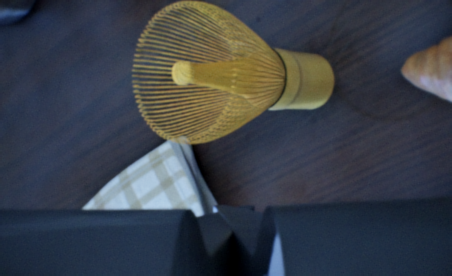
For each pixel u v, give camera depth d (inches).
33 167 22.61
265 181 17.20
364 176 15.61
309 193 16.46
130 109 19.95
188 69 13.13
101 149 20.70
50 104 22.05
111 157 20.46
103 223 2.44
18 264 2.33
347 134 15.84
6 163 23.44
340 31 15.90
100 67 20.66
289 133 16.76
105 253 2.34
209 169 18.26
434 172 14.66
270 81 14.58
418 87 14.83
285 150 16.84
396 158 15.15
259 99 14.81
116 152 20.33
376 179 15.44
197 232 2.74
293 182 16.72
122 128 20.16
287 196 16.83
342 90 15.89
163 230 2.40
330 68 15.98
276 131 16.98
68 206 21.63
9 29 23.19
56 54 21.83
